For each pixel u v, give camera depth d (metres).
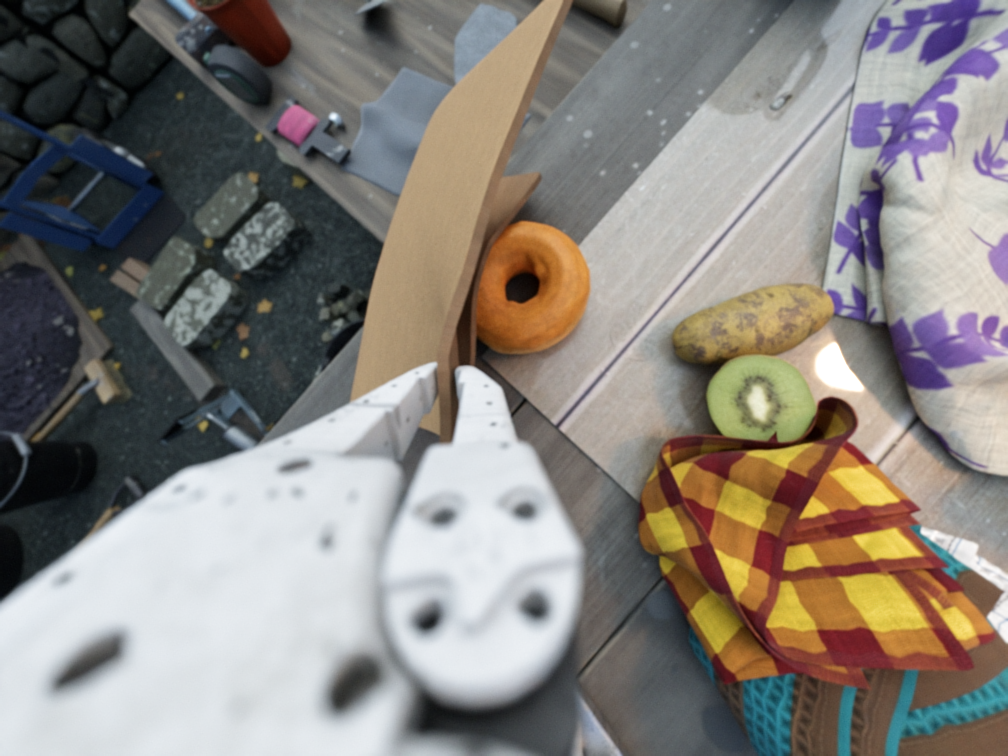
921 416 0.192
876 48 0.234
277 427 0.268
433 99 0.489
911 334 0.185
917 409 0.192
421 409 0.098
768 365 0.179
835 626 0.144
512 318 0.210
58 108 1.500
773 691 0.153
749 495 0.167
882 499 0.166
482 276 0.221
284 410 1.253
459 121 0.162
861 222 0.214
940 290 0.177
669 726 0.198
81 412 1.400
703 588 0.182
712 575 0.155
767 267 0.226
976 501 0.189
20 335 1.377
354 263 1.304
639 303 0.235
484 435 0.069
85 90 1.532
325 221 1.356
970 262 0.179
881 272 0.203
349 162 0.496
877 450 0.200
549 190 0.262
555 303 0.205
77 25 1.402
